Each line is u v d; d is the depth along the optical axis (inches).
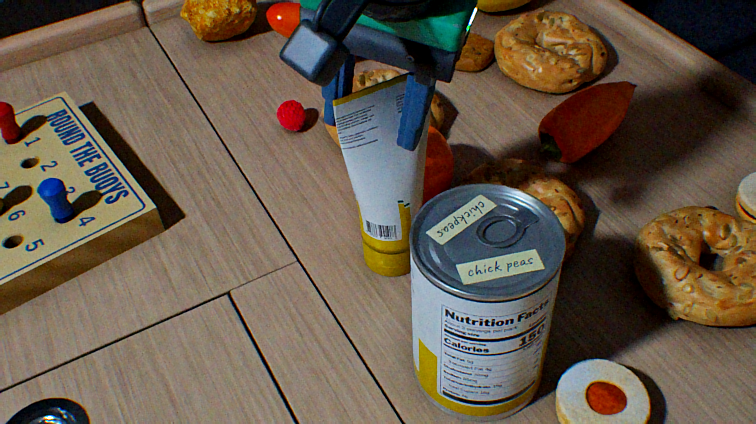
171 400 17.51
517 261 14.35
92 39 28.37
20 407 17.61
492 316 14.06
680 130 23.17
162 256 20.67
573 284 19.24
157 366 18.18
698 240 18.84
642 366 17.47
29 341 18.92
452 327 14.61
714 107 23.85
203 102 25.45
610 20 27.18
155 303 19.54
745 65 42.38
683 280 17.69
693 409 16.64
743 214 20.26
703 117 23.54
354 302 19.20
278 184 22.42
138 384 17.86
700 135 22.96
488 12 28.45
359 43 14.26
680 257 18.06
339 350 18.21
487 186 15.68
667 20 45.73
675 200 21.11
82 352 18.60
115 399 17.61
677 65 25.11
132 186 21.30
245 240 20.91
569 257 19.87
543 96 24.70
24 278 19.35
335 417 16.97
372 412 17.01
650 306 18.63
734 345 17.73
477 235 14.77
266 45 27.67
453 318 14.40
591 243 20.17
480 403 16.19
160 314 19.28
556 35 25.53
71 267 20.06
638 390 16.29
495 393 15.93
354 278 19.75
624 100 21.93
